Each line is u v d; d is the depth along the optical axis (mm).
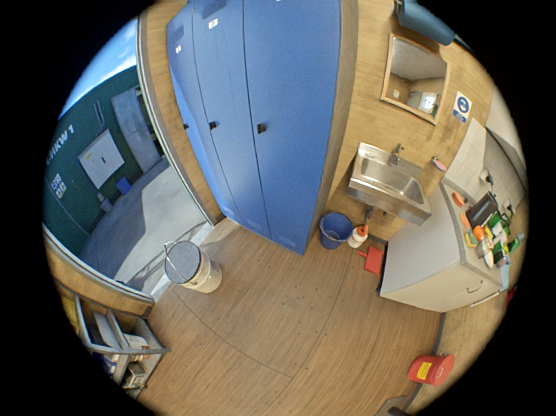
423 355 366
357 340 707
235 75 340
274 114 410
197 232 1370
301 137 432
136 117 1532
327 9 91
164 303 834
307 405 328
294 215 769
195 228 1402
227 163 734
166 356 478
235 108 451
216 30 190
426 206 476
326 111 331
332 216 1240
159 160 2611
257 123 465
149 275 980
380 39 246
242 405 303
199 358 572
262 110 416
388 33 189
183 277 660
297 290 1028
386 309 834
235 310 906
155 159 2480
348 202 1153
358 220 1231
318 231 1386
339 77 260
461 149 344
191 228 1400
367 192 584
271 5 105
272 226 1001
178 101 531
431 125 420
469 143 278
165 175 2153
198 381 400
